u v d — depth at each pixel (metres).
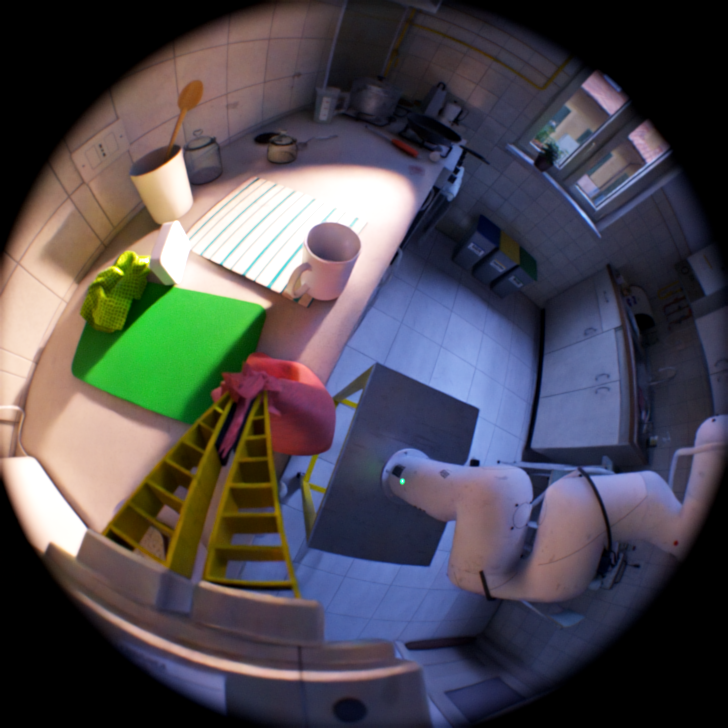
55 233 0.143
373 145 0.576
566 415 1.242
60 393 0.209
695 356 0.568
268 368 0.316
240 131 0.439
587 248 1.199
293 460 1.127
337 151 0.521
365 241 0.449
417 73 0.706
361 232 0.453
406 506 0.477
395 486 0.438
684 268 0.572
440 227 1.798
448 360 1.511
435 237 1.789
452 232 1.789
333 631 0.876
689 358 0.623
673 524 0.066
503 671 0.547
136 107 0.130
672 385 0.746
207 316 0.329
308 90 0.498
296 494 1.086
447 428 0.548
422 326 1.518
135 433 0.257
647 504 0.103
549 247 1.415
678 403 0.662
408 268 1.612
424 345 1.487
